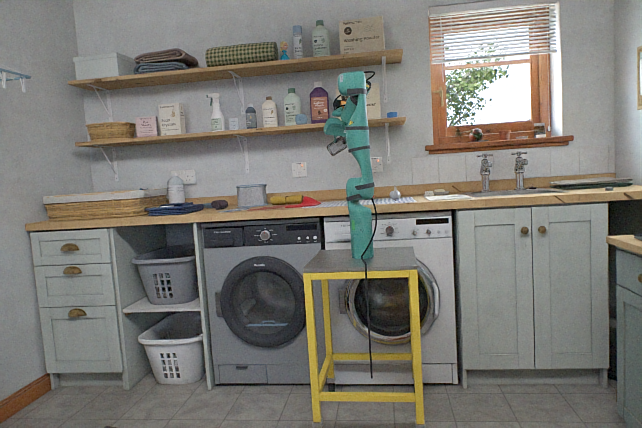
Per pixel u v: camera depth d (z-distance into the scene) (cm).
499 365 221.8
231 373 245.1
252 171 290.6
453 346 227.8
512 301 218.9
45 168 263.2
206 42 286.3
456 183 273.8
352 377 236.0
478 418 200.3
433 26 270.7
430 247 224.5
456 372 229.1
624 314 175.6
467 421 198.6
